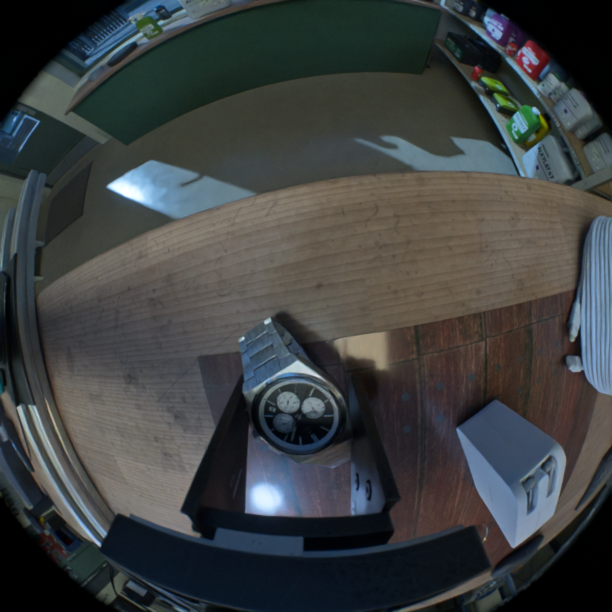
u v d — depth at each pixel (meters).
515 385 0.132
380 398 0.144
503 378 0.133
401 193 0.139
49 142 0.793
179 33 0.460
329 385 0.100
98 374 0.172
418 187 0.137
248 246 0.151
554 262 0.124
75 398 0.181
